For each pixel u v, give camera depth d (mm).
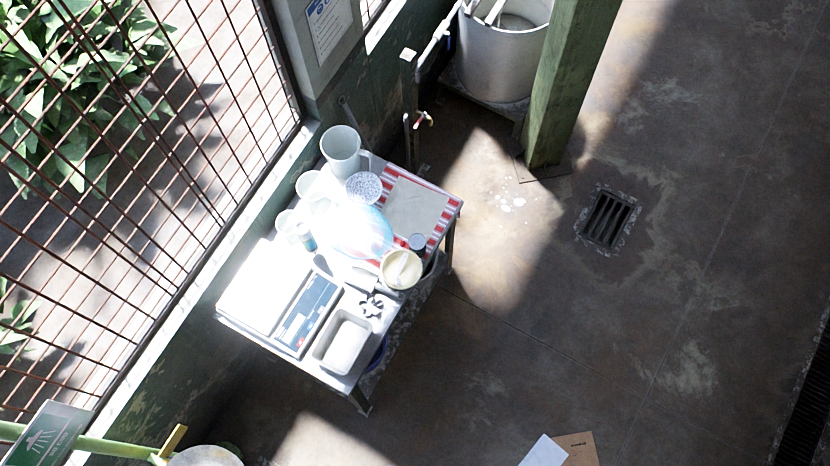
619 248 3655
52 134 3364
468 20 3208
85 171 3411
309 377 3241
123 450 2204
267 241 2672
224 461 2340
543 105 3213
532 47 3252
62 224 1797
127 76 3444
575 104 3208
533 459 3303
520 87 3557
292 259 2619
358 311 2668
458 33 3439
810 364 3456
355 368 2596
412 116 3197
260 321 2541
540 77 3171
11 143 3145
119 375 2408
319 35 2386
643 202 3741
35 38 3434
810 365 3454
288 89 2576
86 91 3425
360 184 2832
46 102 3151
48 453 1793
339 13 2444
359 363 2602
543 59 3066
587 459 3300
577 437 3334
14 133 3164
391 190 2834
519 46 3216
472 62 3451
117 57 2917
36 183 3437
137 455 2318
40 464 1783
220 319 2657
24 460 1708
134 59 3406
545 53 3018
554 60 2909
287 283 2588
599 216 3716
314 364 2601
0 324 1749
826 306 3552
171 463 2300
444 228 2781
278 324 2565
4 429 1589
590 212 3724
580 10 2553
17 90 1465
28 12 3090
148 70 1795
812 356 3467
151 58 3670
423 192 2831
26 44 2553
